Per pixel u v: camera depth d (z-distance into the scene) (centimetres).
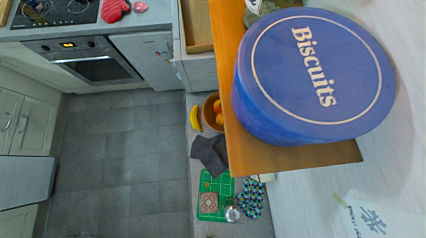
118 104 174.4
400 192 17.3
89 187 148.8
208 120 70.0
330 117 13.9
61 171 153.0
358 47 16.2
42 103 142.3
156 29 98.5
